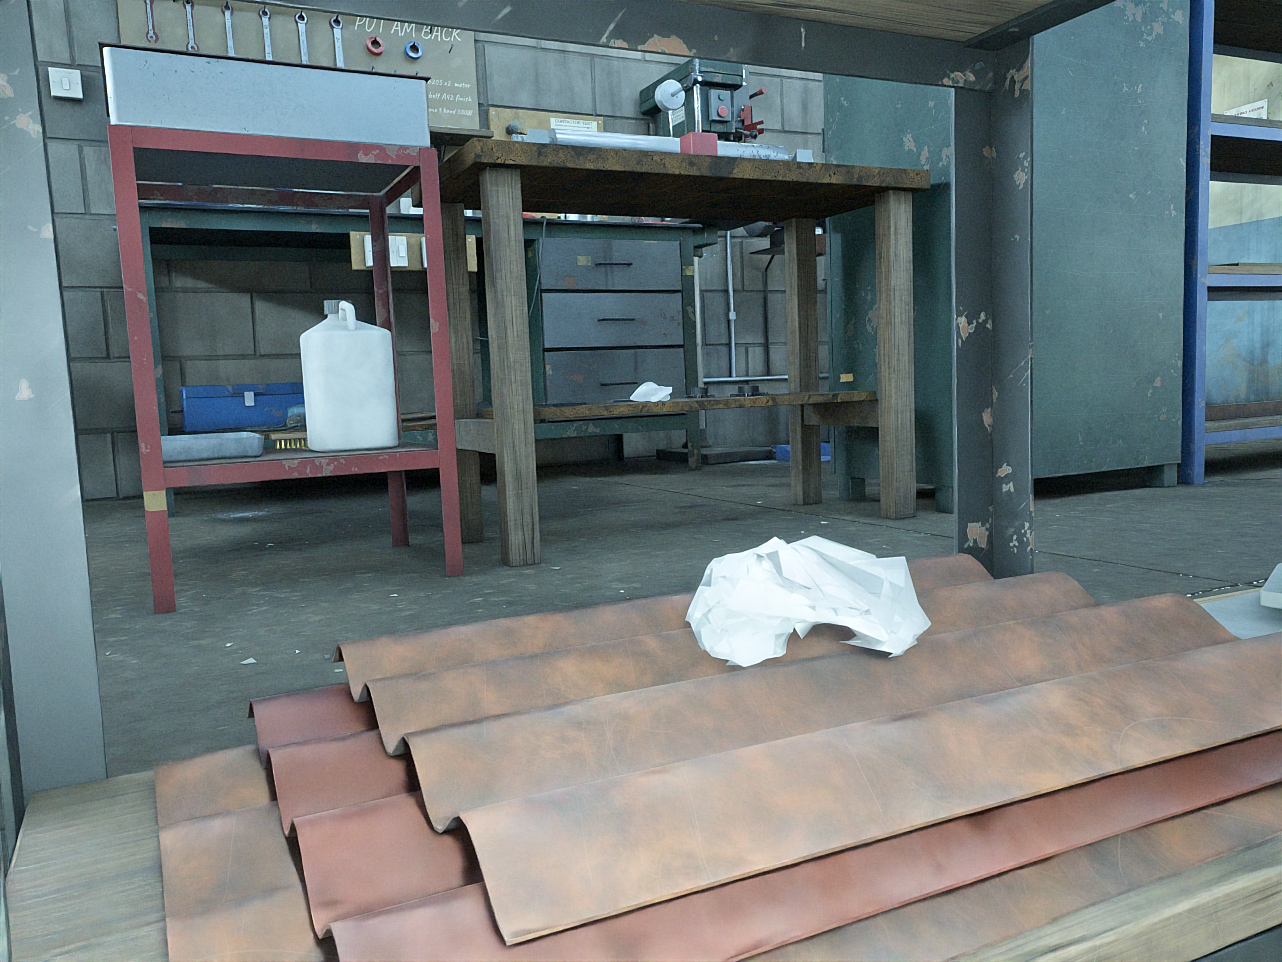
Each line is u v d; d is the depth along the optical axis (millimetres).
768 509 2434
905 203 2129
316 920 303
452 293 2053
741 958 276
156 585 1525
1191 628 495
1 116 450
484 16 537
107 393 3386
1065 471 2362
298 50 3562
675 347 3521
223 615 1497
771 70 4448
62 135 3282
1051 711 365
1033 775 337
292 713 463
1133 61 2364
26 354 460
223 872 366
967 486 721
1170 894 339
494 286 1742
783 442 4614
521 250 1759
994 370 721
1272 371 6613
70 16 3274
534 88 3971
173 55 1496
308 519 2631
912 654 438
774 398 2081
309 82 1582
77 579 475
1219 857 362
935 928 314
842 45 640
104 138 3334
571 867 276
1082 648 465
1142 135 2395
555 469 3897
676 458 4003
